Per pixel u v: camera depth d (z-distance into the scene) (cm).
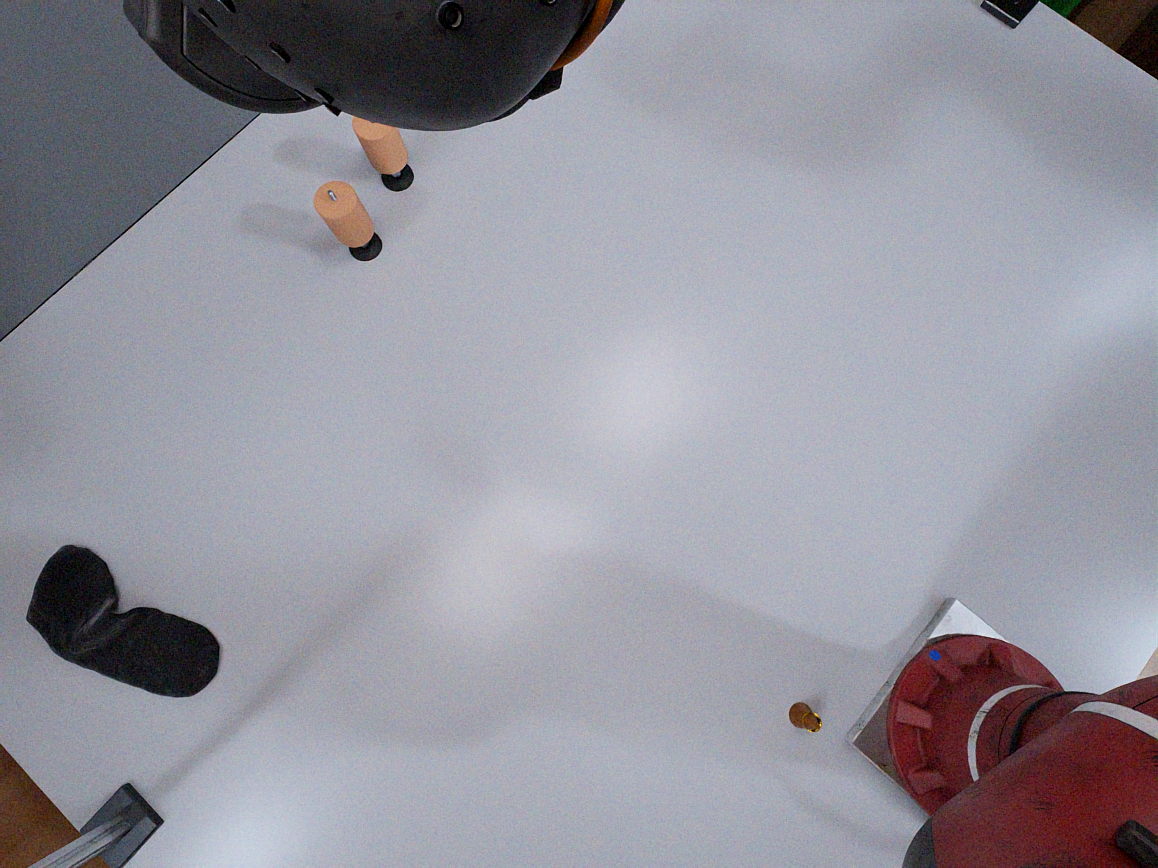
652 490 72.3
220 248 77.8
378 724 66.8
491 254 78.1
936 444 73.8
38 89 60.6
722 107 82.8
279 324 75.9
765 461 73.2
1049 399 75.1
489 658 68.3
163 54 19.0
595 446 73.3
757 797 65.8
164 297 76.4
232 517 71.1
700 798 65.7
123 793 64.1
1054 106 83.5
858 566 70.8
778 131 82.2
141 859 63.9
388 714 67.0
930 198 80.4
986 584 70.6
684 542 71.1
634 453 73.2
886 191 80.6
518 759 66.3
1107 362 76.2
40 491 71.4
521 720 67.1
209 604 69.1
